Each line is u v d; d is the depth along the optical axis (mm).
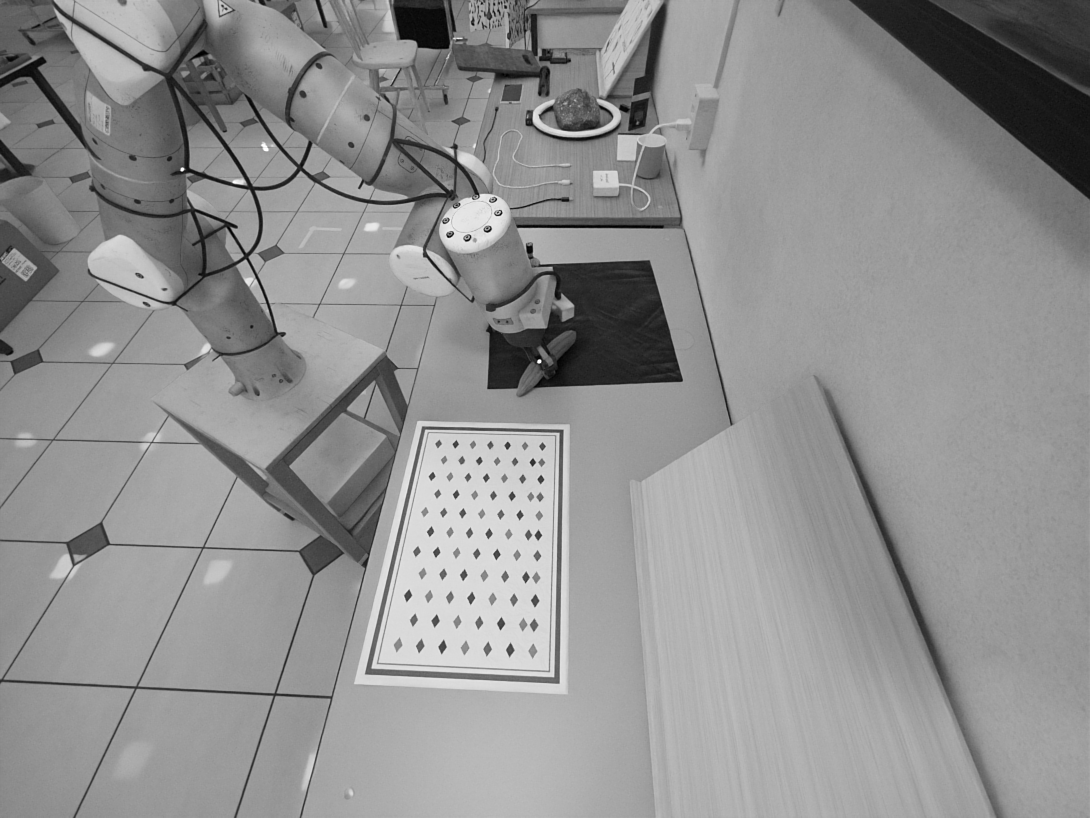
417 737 584
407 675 625
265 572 1513
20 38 4892
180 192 680
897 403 439
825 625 444
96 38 483
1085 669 279
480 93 3756
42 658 1378
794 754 432
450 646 644
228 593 1476
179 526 1615
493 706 602
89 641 1403
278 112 599
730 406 871
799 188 632
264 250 2562
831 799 396
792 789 424
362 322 2200
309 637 1395
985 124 353
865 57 497
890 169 456
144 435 1846
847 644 423
